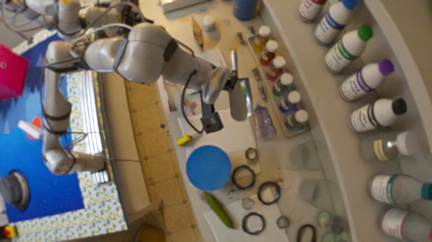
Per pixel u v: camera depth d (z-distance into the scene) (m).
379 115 0.328
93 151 0.949
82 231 0.920
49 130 0.523
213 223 0.809
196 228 1.661
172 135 0.869
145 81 0.321
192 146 0.860
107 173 0.942
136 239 1.587
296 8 0.488
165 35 0.318
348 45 0.351
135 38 0.297
